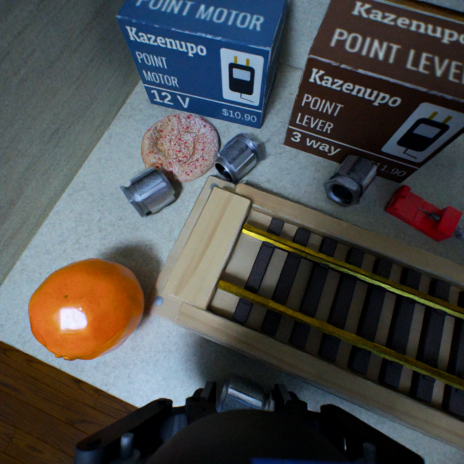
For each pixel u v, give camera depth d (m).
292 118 0.225
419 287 0.209
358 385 0.177
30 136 0.196
